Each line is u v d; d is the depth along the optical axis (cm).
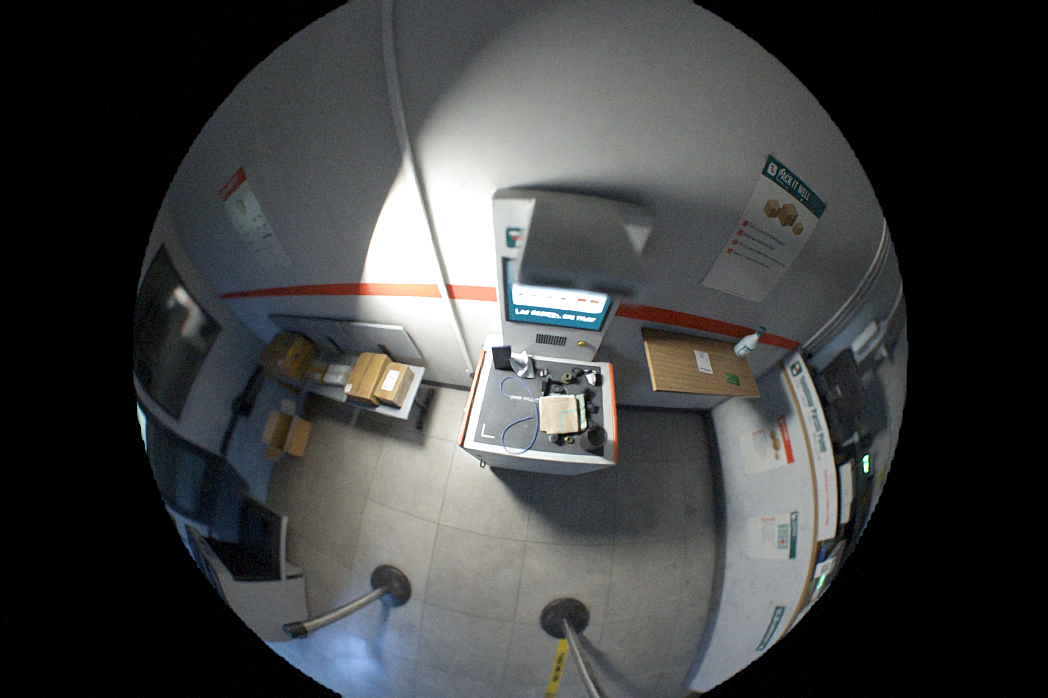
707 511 113.2
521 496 131.2
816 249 33.9
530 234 33.2
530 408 85.9
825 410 56.3
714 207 42.4
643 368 114.1
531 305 73.9
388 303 97.4
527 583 97.3
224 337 121.8
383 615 72.5
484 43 20.5
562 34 17.7
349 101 27.6
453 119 36.5
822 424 48.7
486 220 60.4
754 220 39.8
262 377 172.9
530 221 36.4
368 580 87.0
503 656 63.0
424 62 23.2
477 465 142.8
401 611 77.4
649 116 29.9
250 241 62.1
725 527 95.8
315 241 67.3
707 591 74.6
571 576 99.2
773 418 86.5
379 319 109.4
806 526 35.4
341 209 56.5
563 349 93.5
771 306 61.0
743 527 80.6
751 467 94.1
